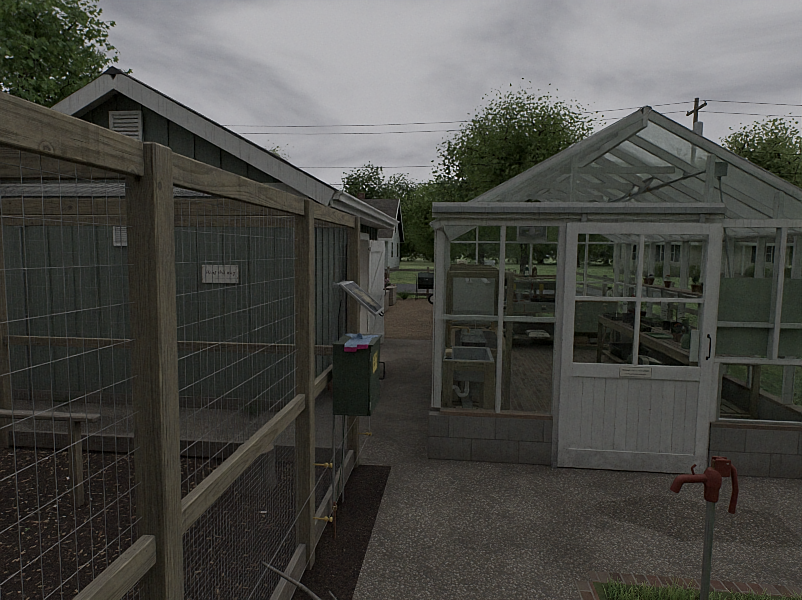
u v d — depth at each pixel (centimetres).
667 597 272.6
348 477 419.3
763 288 425.6
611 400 434.1
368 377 332.8
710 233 413.0
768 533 342.2
